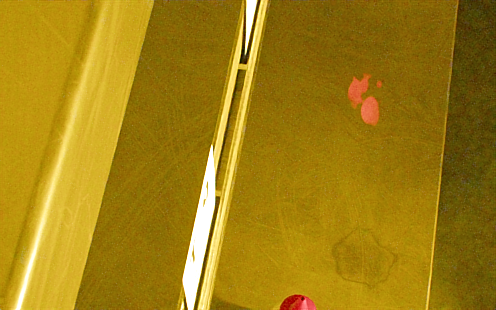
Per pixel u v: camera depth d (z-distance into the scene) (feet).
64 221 0.651
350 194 4.210
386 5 4.635
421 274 4.069
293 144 4.300
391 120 4.372
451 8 4.644
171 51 2.152
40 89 0.631
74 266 0.715
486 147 7.508
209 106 2.098
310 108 4.381
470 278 7.050
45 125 0.620
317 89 4.424
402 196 4.216
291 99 4.396
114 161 2.033
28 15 0.655
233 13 2.201
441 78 4.476
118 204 1.993
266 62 4.473
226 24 2.188
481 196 7.330
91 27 0.656
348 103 4.400
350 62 4.492
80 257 0.732
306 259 4.076
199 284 1.970
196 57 2.148
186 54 2.150
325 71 4.466
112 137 0.778
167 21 2.185
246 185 4.207
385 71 4.479
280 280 4.032
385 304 4.007
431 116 4.390
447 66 4.505
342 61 4.492
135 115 2.081
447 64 4.510
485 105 7.666
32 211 0.597
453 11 4.637
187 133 2.068
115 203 1.993
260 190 4.200
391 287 4.039
